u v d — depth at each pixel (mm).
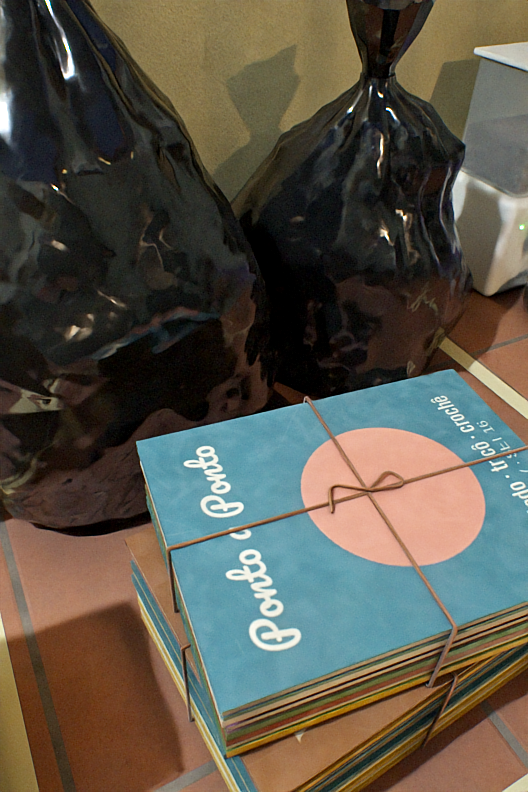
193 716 474
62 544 588
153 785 439
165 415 526
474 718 479
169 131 458
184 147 471
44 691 486
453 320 742
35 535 595
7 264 420
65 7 422
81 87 424
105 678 495
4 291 423
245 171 829
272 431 451
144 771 445
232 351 533
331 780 391
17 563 572
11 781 438
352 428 455
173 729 467
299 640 331
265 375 598
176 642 434
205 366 522
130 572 568
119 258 447
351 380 731
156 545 458
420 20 598
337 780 398
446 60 870
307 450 437
